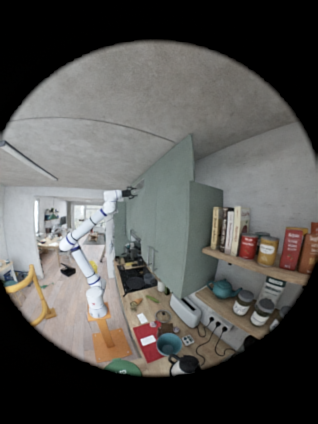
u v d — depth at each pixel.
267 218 0.393
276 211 0.350
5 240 1.188
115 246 1.986
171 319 0.705
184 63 0.156
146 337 0.506
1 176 0.718
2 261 0.805
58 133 0.440
